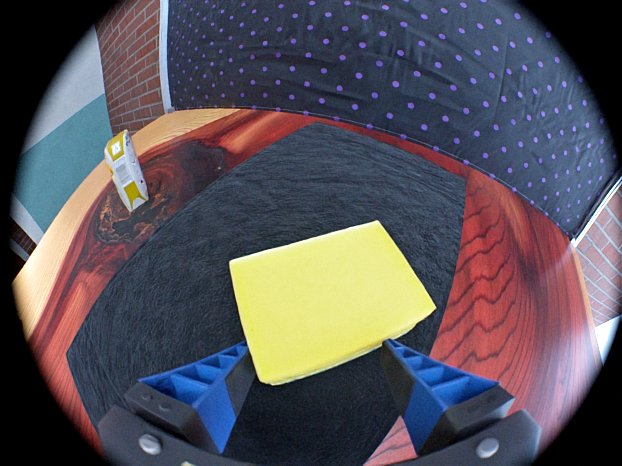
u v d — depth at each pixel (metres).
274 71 0.340
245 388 0.084
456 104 0.260
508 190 0.299
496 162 0.288
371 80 0.298
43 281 0.098
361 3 0.180
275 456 0.079
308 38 0.268
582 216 0.182
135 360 0.103
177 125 0.395
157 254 0.170
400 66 0.257
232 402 0.067
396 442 0.089
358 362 0.129
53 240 0.154
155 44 0.378
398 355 0.091
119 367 0.092
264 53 0.311
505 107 0.206
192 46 0.309
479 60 0.173
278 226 0.200
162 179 0.252
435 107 0.284
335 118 0.379
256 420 0.097
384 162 0.284
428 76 0.249
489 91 0.206
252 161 0.269
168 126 0.400
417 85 0.270
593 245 0.242
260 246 0.185
